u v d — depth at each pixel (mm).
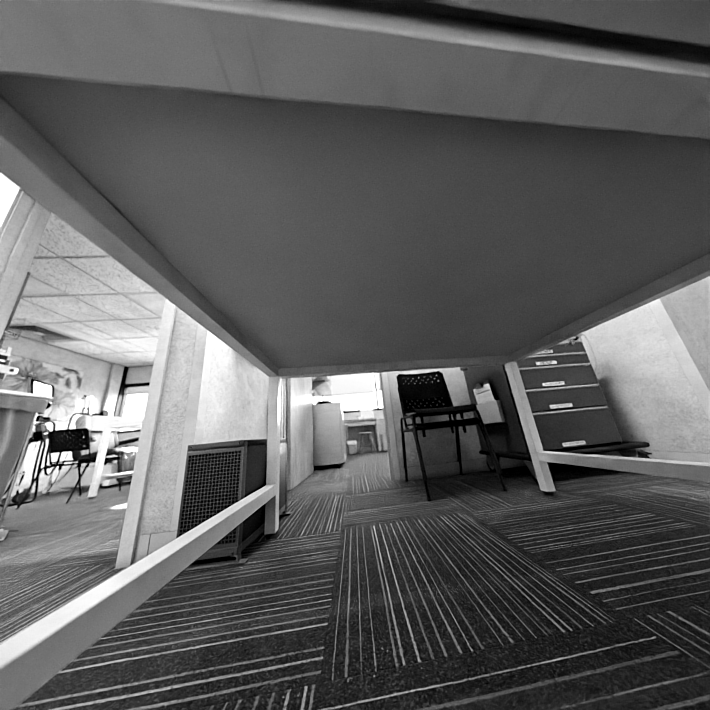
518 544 702
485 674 349
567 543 680
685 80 234
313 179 328
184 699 356
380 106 230
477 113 243
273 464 1008
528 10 194
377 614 485
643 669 334
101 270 2481
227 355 1273
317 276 524
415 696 329
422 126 282
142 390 5110
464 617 456
